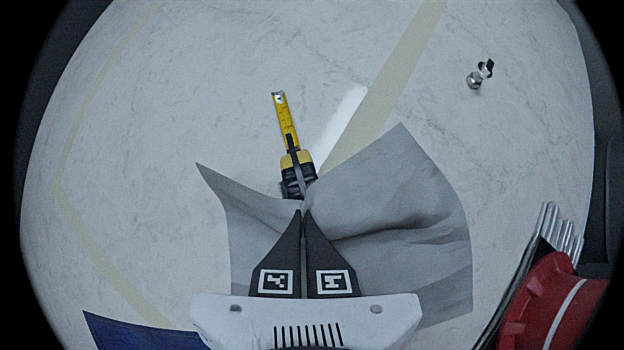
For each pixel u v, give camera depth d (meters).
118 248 0.292
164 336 0.272
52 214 0.298
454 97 0.320
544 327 0.171
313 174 0.236
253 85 0.323
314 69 0.326
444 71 0.326
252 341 0.088
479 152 0.309
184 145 0.313
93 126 0.322
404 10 0.344
